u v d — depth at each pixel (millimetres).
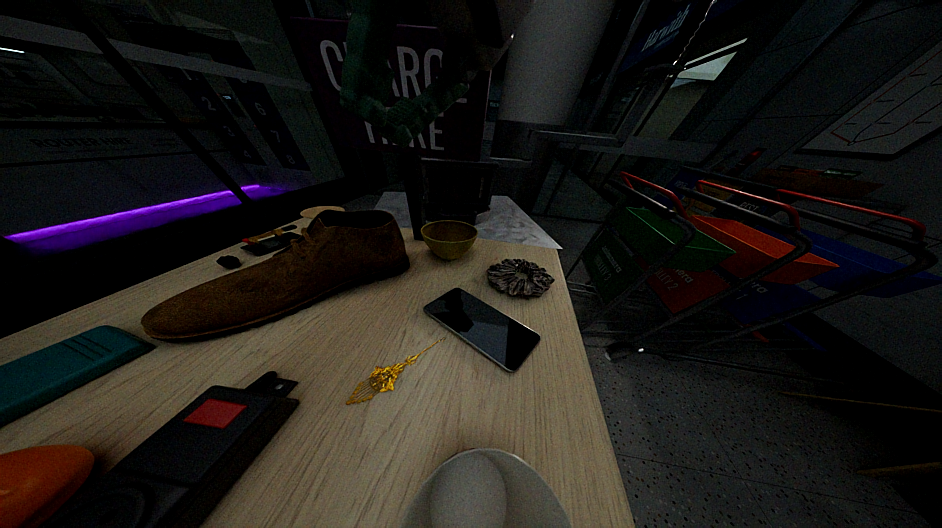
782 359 1226
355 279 284
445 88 157
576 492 146
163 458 120
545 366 223
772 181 1244
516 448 163
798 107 1515
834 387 1074
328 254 233
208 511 123
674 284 914
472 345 229
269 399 149
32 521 108
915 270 532
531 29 1077
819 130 1377
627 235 865
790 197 1101
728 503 707
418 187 332
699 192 774
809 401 1028
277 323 239
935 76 1016
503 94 1377
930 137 992
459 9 121
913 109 1052
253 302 216
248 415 140
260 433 145
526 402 192
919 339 905
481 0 107
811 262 657
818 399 1040
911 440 866
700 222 864
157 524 102
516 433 171
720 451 827
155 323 192
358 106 129
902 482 794
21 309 945
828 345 1129
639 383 1031
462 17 124
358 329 241
